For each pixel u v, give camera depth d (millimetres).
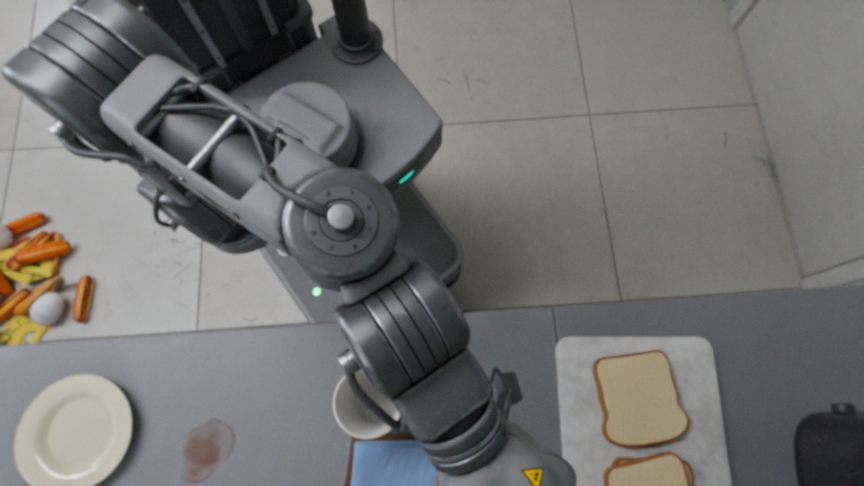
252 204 329
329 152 764
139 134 347
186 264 1693
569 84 1892
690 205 1763
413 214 1478
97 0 357
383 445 668
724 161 1810
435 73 1901
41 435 680
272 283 1677
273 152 357
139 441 688
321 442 690
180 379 711
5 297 1658
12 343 1612
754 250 1721
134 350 722
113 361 717
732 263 1708
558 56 1925
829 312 744
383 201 328
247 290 1670
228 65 837
